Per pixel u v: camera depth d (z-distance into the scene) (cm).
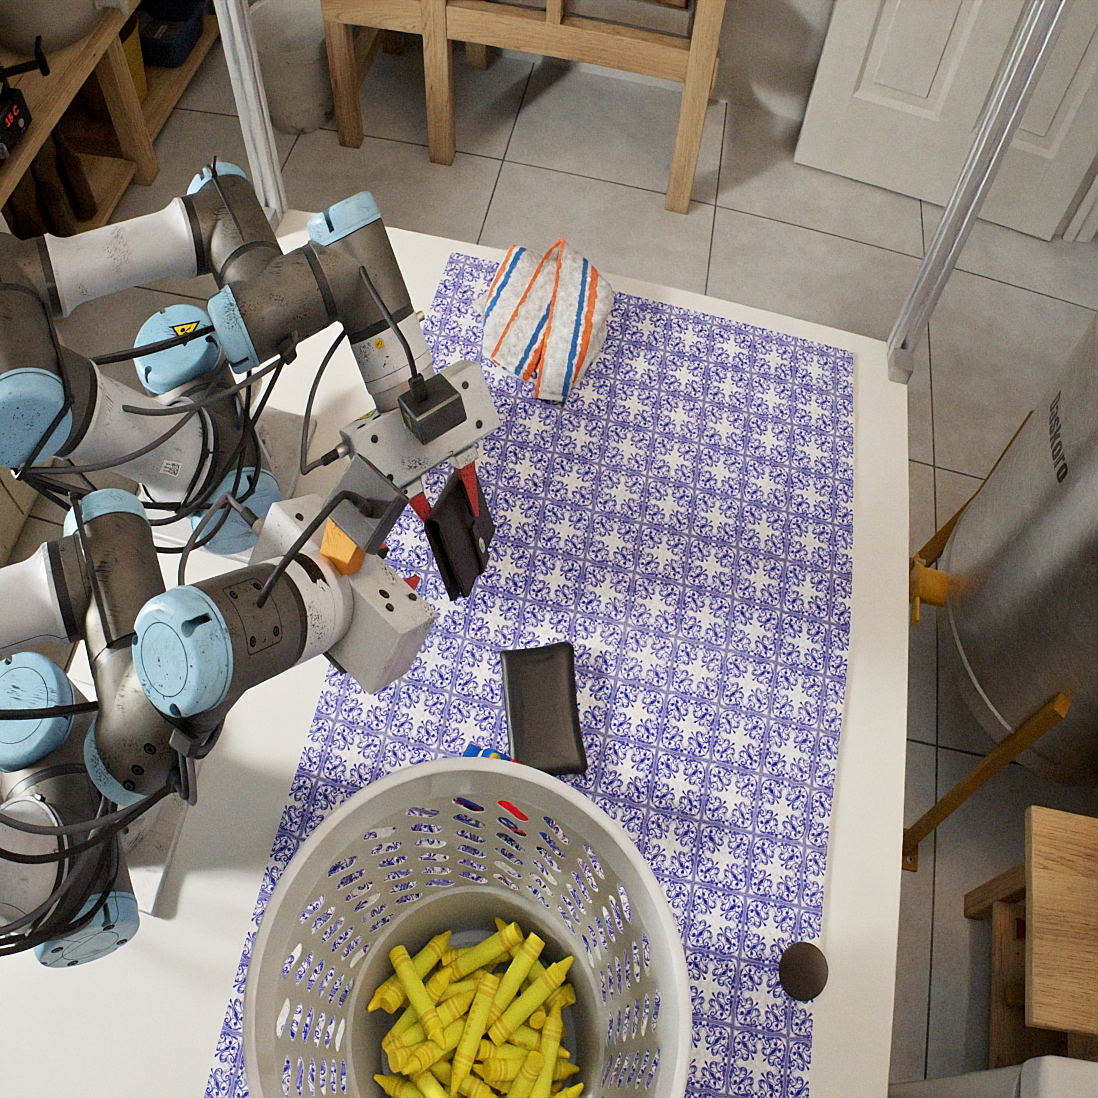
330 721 93.2
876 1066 80.3
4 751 68.2
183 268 75.7
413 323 76.7
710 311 120.4
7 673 71.1
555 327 112.7
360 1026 73.5
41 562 56.7
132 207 232.5
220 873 86.0
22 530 188.2
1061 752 128.3
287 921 58.1
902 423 113.8
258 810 89.1
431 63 217.9
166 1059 78.0
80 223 218.8
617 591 101.3
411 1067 69.0
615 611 100.2
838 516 106.8
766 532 105.4
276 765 91.2
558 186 240.2
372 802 60.4
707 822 90.3
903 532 106.6
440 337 116.0
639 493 107.0
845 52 218.9
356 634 62.4
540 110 254.2
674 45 201.8
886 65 218.7
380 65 261.4
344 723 93.2
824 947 85.3
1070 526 109.5
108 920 65.9
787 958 84.0
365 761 91.6
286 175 238.9
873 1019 82.3
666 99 259.2
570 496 106.4
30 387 61.2
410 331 76.3
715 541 104.6
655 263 229.1
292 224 124.6
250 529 85.9
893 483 109.6
